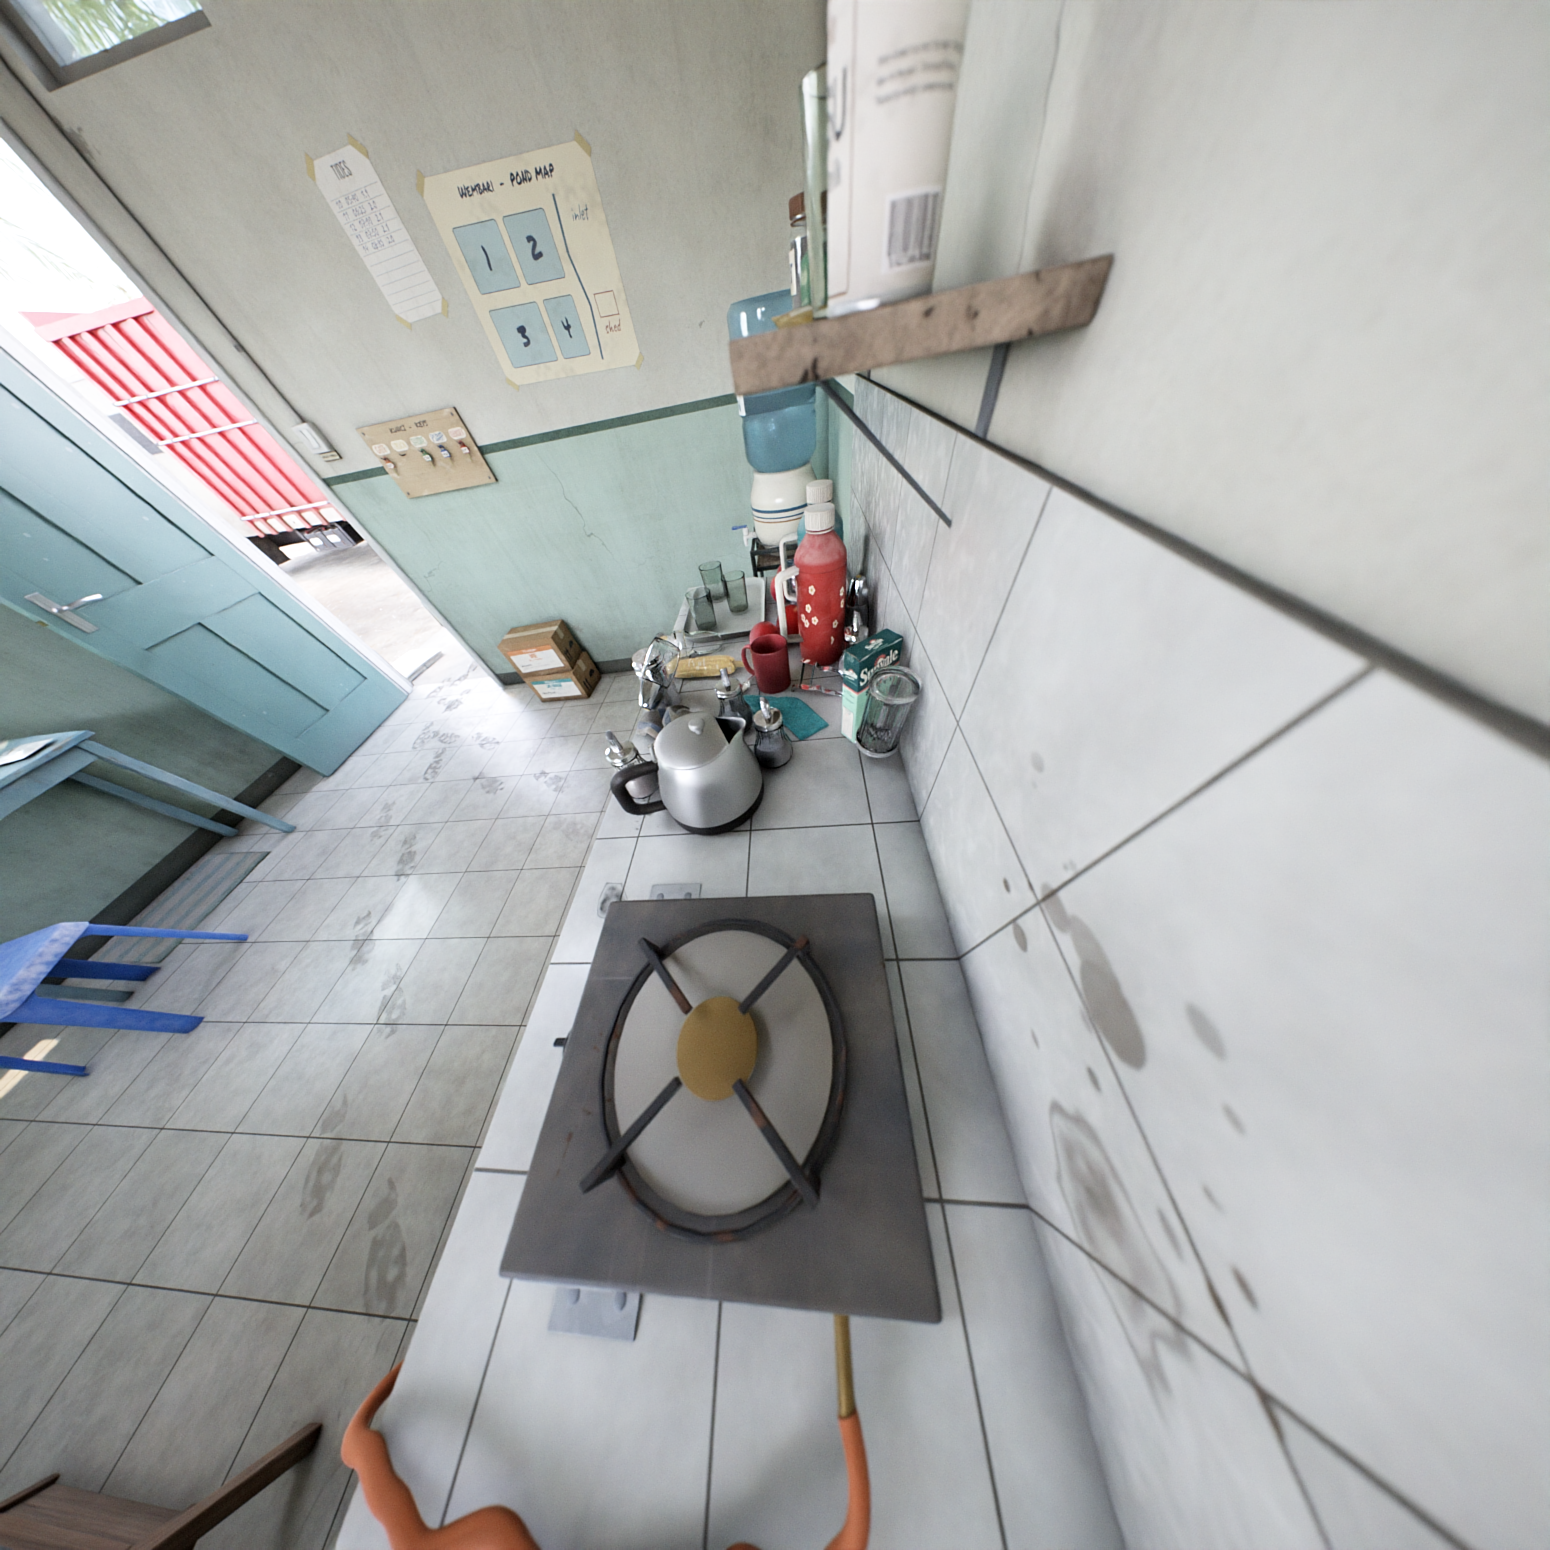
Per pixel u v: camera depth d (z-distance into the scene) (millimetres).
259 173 1077
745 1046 310
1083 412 202
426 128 1020
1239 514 135
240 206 1120
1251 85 124
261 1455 750
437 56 945
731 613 1025
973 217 302
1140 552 164
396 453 1573
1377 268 100
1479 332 86
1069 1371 252
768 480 1259
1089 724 201
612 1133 305
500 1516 240
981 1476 234
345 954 1442
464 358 1362
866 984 347
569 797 1811
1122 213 172
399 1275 880
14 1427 818
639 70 955
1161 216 155
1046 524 225
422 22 914
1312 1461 124
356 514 1771
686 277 1211
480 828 1765
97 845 1642
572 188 1088
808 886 497
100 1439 791
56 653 1579
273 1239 952
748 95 978
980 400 309
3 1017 1058
